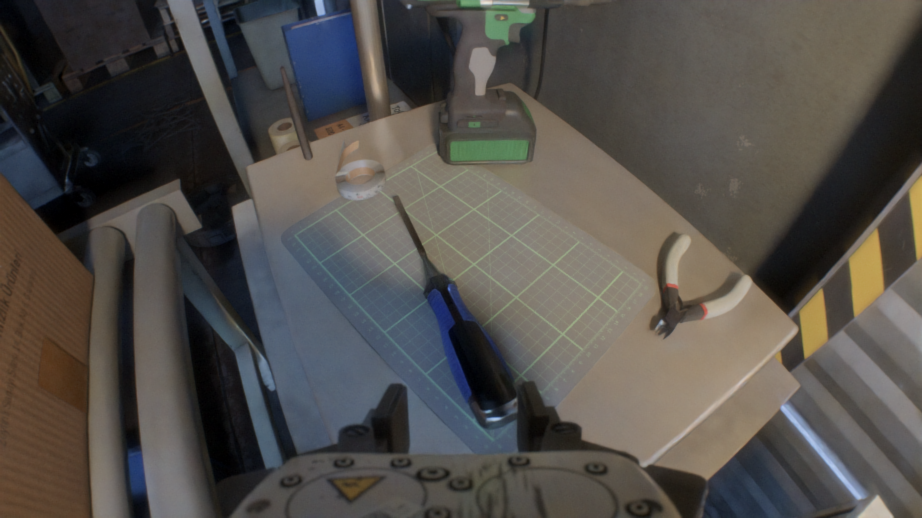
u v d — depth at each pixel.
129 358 0.985
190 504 0.248
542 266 0.369
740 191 0.500
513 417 0.271
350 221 0.410
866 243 0.303
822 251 0.417
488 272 0.366
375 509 0.075
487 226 0.402
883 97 0.294
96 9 2.015
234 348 0.702
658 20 0.499
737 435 0.357
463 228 0.401
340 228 0.405
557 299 0.347
